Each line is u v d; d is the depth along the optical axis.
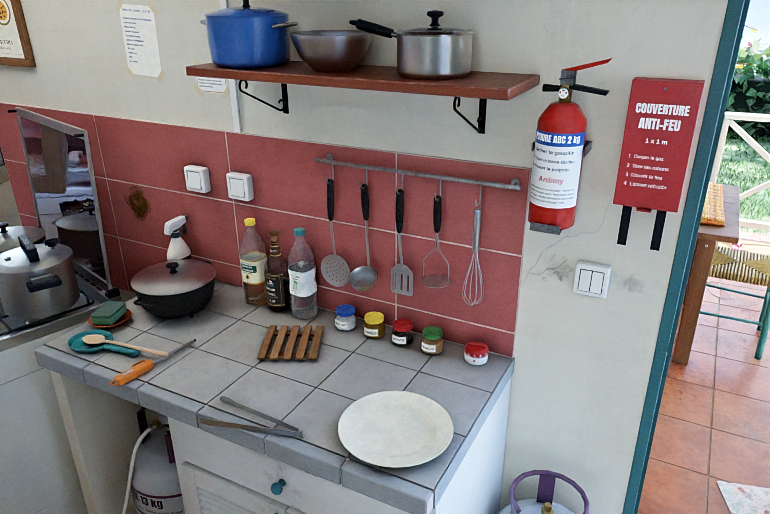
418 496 1.259
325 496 1.449
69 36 2.092
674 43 1.270
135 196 2.222
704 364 3.213
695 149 1.324
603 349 1.595
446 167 1.602
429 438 1.408
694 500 2.371
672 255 1.427
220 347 1.783
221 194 2.019
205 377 1.647
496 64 1.454
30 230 2.242
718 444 2.657
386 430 1.436
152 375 1.657
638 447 1.650
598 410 1.668
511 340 1.703
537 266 1.595
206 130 1.946
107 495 2.071
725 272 3.181
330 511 1.461
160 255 2.280
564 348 1.647
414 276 1.777
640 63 1.312
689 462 2.557
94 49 2.059
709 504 2.353
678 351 3.198
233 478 1.602
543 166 1.370
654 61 1.299
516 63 1.432
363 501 1.391
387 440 1.405
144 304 1.818
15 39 2.210
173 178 2.097
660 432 2.728
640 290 1.492
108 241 2.396
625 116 1.364
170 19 1.862
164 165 2.094
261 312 1.974
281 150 1.836
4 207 3.301
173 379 1.639
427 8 1.482
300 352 1.725
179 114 1.988
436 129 1.587
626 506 1.737
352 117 1.691
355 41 1.420
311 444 1.409
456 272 1.706
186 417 1.541
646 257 1.456
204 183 1.999
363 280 1.805
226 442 1.557
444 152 1.600
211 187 2.028
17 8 2.132
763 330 3.191
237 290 2.118
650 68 1.307
